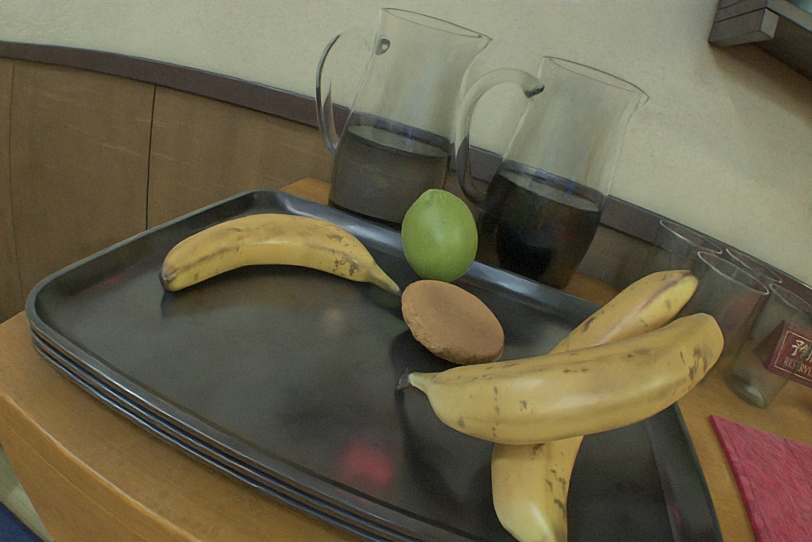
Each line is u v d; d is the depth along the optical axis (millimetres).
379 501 160
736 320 480
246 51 522
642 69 415
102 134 633
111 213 688
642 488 197
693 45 388
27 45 601
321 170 557
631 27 402
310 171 562
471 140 494
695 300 488
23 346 184
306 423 187
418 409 214
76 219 722
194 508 150
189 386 185
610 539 165
